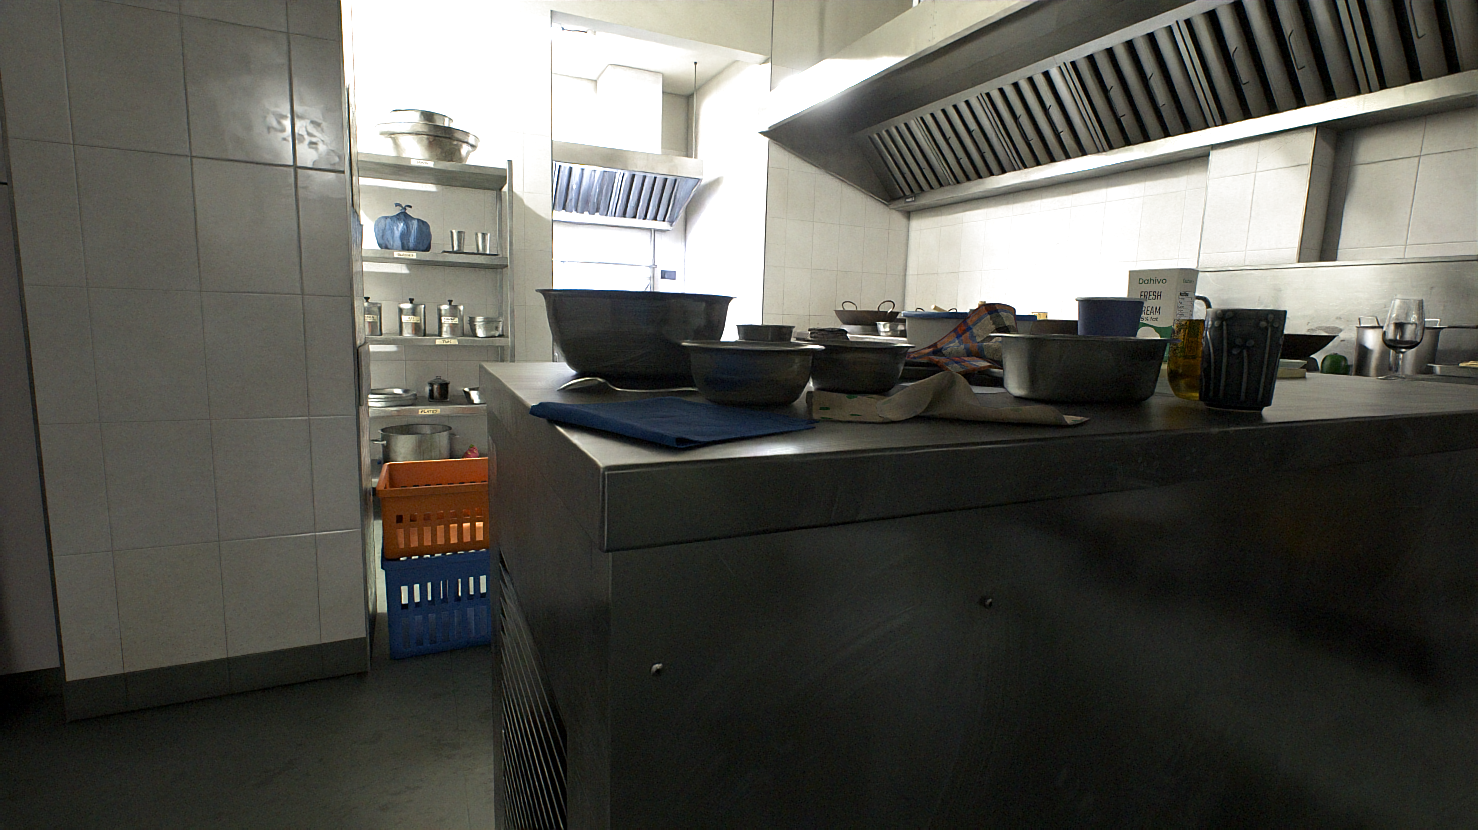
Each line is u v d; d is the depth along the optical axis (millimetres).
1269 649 644
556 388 658
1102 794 562
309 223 1670
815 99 3558
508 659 793
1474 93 2116
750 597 392
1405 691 782
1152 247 3223
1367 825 786
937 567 450
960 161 3927
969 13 2574
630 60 5590
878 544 425
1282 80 2481
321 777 1444
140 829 1287
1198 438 535
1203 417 597
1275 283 2597
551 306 764
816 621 416
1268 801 683
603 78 5870
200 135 1559
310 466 1741
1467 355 2130
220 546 1682
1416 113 2324
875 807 456
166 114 1529
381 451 3562
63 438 1529
